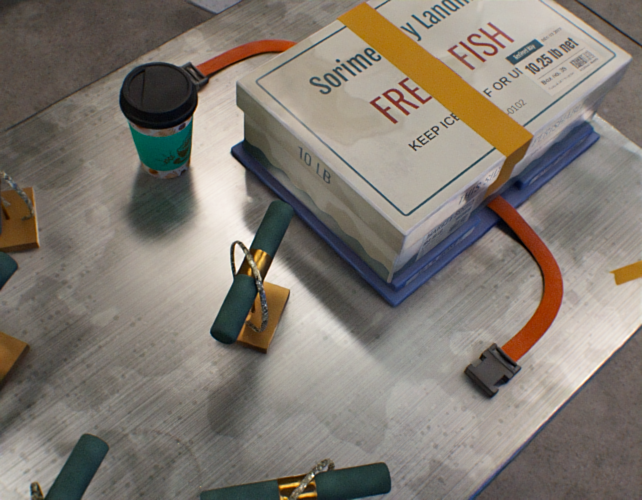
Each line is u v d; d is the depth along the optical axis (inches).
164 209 39.14
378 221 33.61
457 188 33.98
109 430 33.35
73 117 41.61
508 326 37.30
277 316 36.10
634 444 71.53
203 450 33.23
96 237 38.04
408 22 38.89
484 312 37.58
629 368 75.35
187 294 36.87
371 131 35.21
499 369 35.54
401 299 37.19
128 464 32.70
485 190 37.36
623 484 69.58
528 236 39.70
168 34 92.74
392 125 35.48
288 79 36.40
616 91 93.60
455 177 34.27
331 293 37.47
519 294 38.23
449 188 33.94
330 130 35.06
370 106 35.95
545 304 37.87
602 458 70.64
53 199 38.94
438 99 36.45
